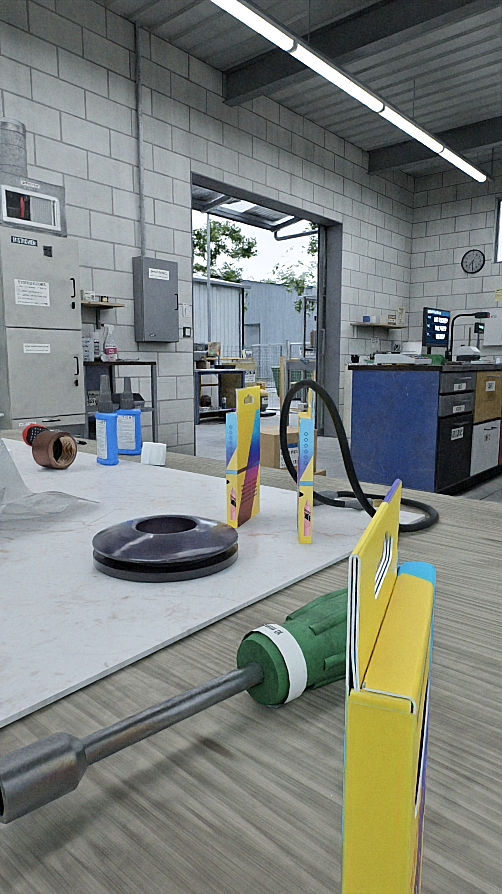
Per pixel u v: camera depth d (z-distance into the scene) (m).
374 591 0.090
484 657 0.258
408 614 0.100
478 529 0.452
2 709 0.213
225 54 4.648
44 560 0.371
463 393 3.980
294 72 4.522
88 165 4.047
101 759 0.174
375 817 0.079
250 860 0.153
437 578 0.351
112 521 0.461
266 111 5.404
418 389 3.575
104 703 0.223
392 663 0.084
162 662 0.253
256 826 0.164
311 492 0.398
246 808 0.171
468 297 7.498
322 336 6.891
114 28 4.099
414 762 0.078
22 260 3.087
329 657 0.225
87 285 4.130
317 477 0.653
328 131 6.188
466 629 0.284
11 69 3.578
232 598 0.312
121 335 4.396
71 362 3.370
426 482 3.609
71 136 3.926
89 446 0.889
